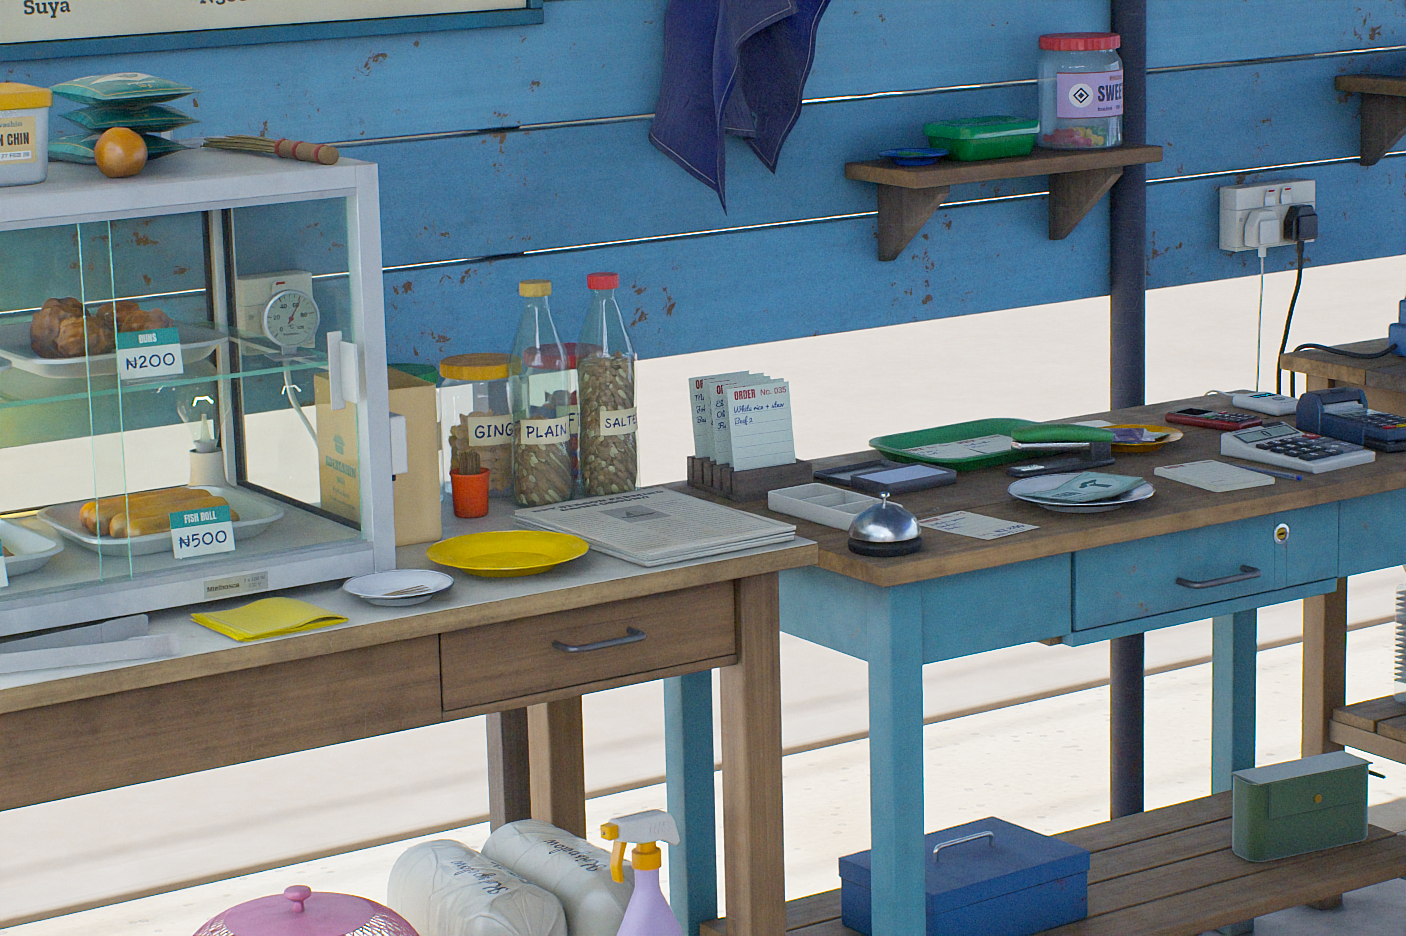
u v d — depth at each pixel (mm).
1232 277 4507
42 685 3000
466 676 3298
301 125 3687
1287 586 3904
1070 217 4267
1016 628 3684
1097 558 3729
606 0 3881
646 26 3918
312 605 3217
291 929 3488
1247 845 4176
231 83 3631
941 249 4219
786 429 3890
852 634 3653
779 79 4000
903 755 3607
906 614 3578
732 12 3873
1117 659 4477
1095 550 3726
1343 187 4595
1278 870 4145
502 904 3567
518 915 3566
